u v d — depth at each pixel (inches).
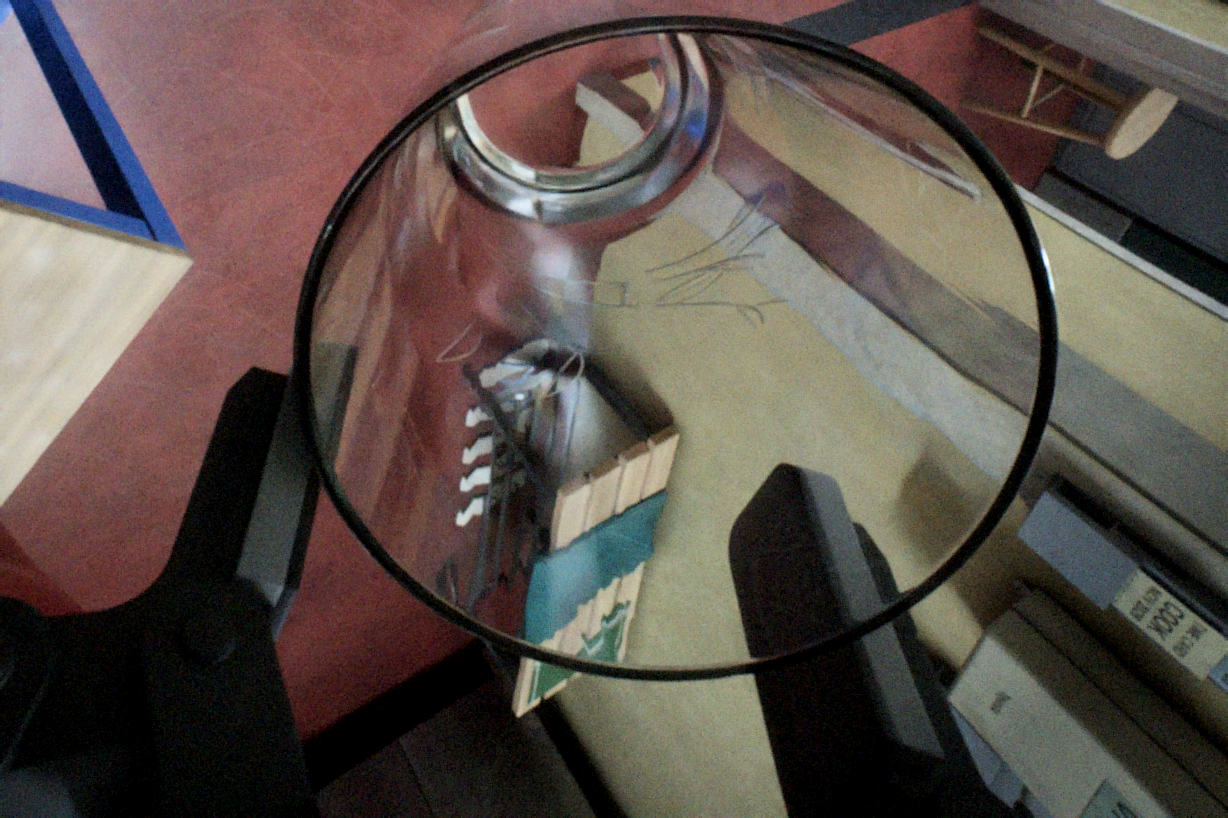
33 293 28.28
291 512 4.19
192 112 62.02
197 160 64.16
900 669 4.46
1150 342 59.40
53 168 58.81
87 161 34.98
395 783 111.06
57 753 3.34
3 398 29.65
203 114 62.54
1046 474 54.53
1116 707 52.40
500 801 110.19
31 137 57.00
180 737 3.30
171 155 62.86
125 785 3.57
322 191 71.63
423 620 116.54
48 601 17.29
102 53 56.65
